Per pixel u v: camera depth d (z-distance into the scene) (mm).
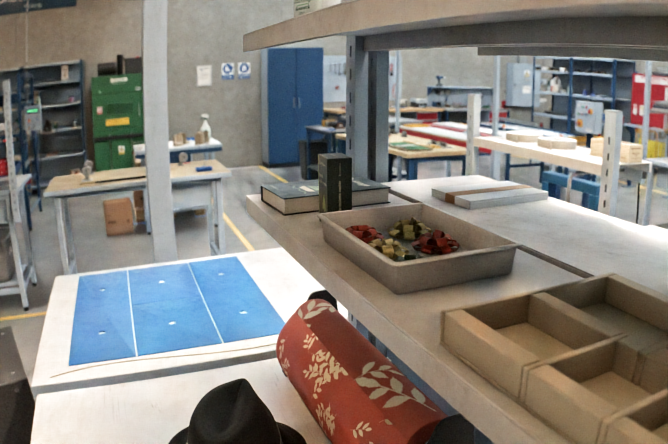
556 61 9621
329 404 938
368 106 1261
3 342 1961
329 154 919
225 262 1964
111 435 965
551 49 1083
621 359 455
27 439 1749
